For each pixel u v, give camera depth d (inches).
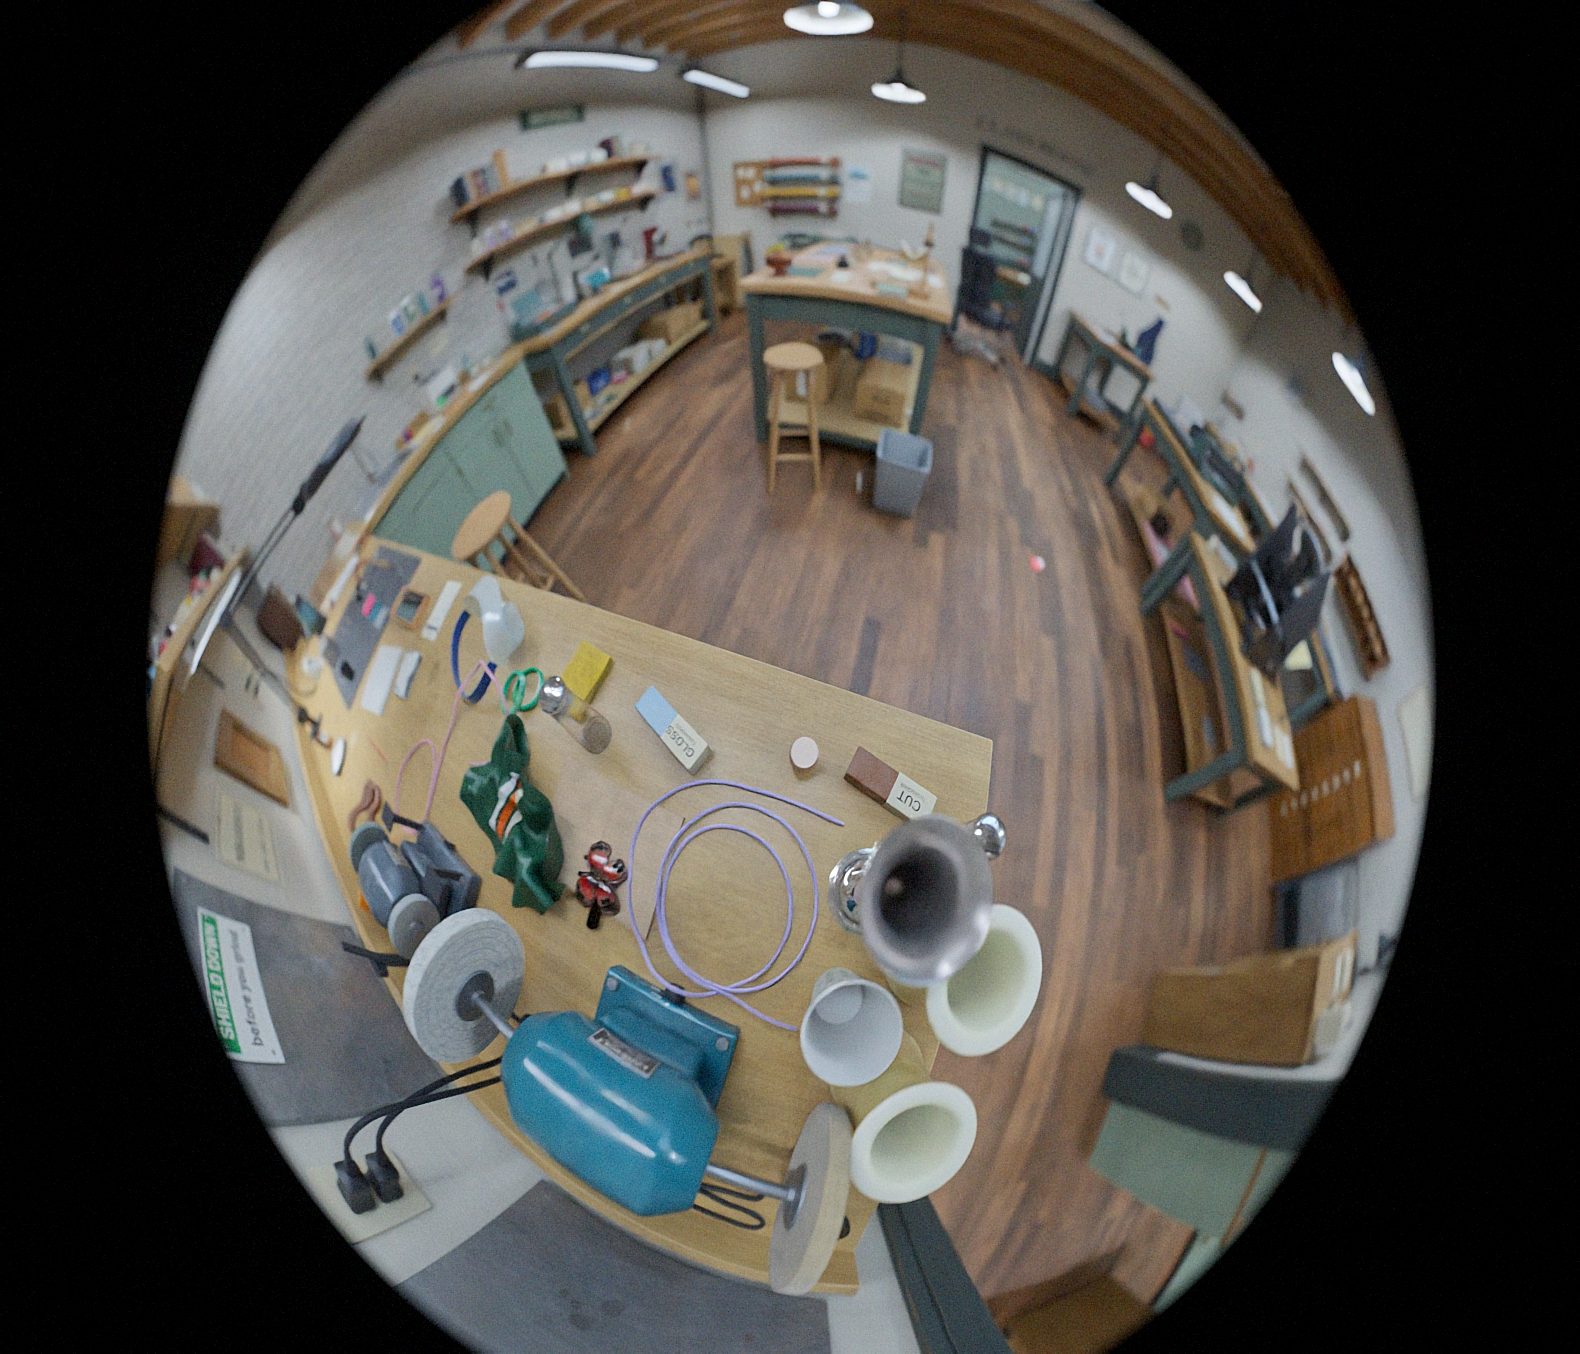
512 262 45.97
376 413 31.87
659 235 78.74
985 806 14.99
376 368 26.73
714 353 109.83
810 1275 2.72
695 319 108.39
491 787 13.58
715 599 63.43
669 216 86.07
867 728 16.60
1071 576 66.73
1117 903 40.24
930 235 37.34
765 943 13.08
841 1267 5.36
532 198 37.78
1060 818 47.12
